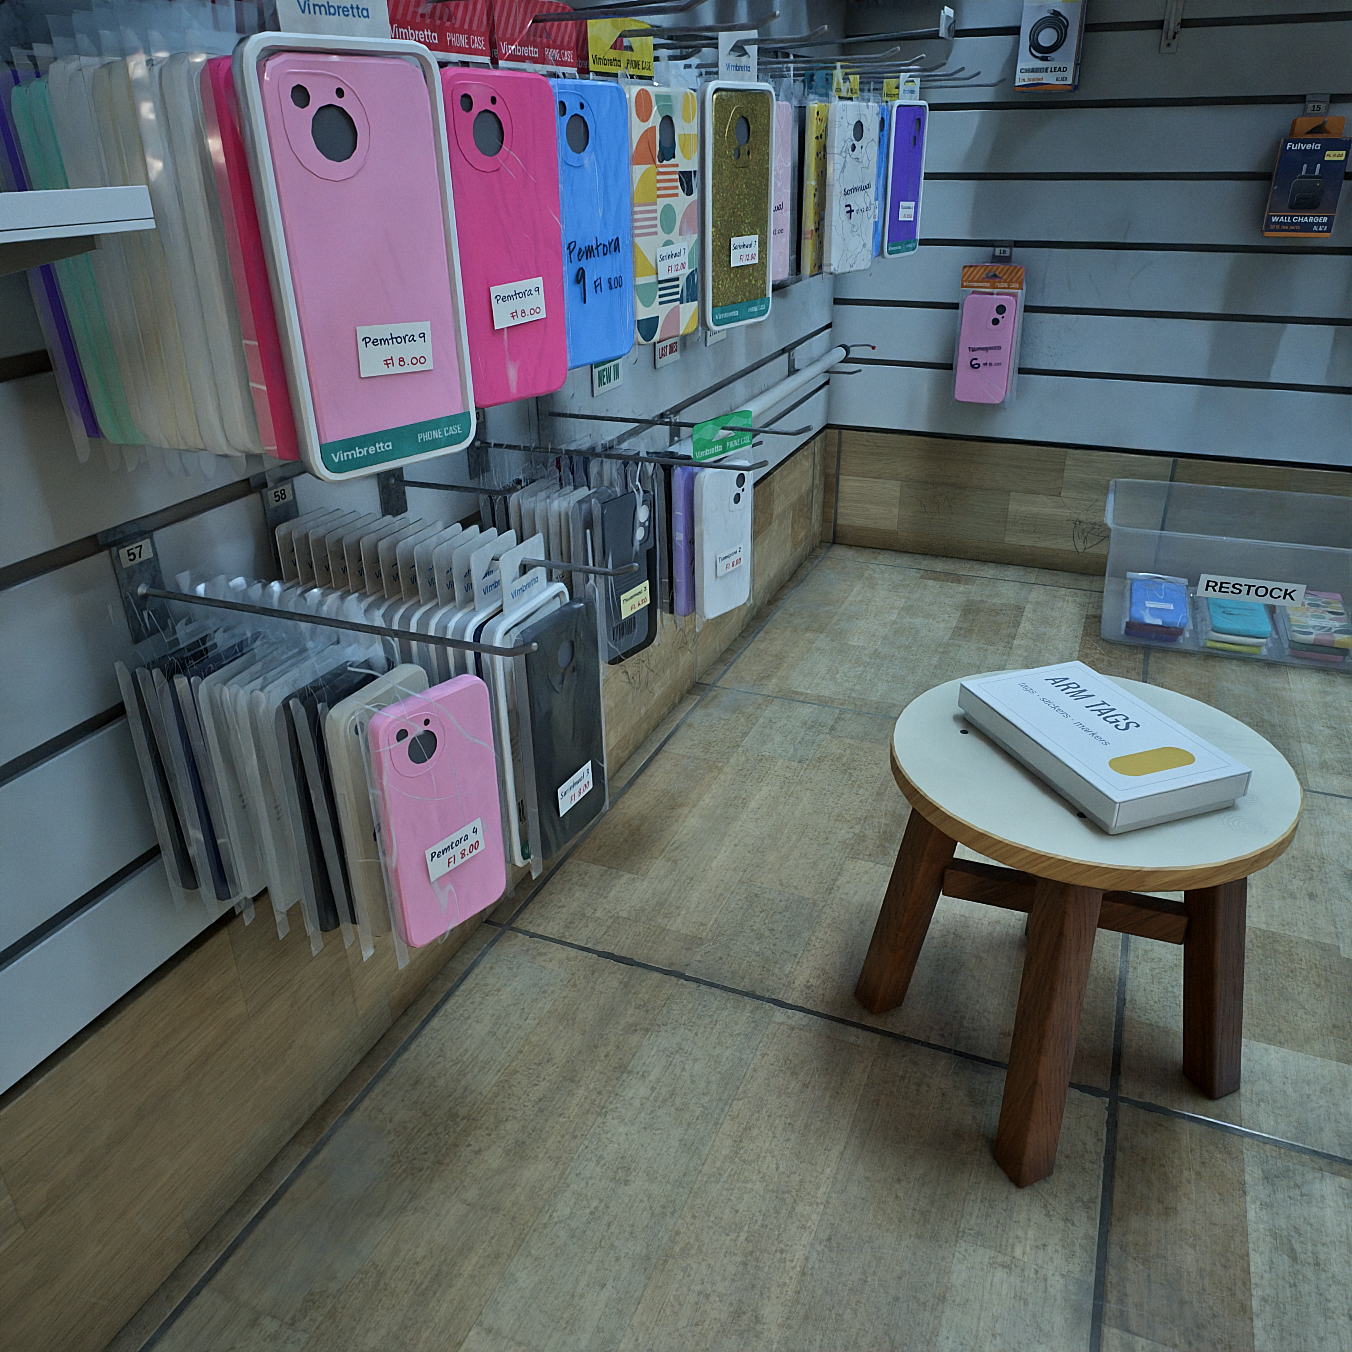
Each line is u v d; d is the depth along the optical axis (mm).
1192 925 835
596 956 1044
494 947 1057
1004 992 993
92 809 632
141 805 664
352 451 500
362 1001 916
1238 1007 853
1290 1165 824
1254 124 1575
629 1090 896
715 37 1270
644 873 1161
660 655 1418
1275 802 751
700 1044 941
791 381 1549
